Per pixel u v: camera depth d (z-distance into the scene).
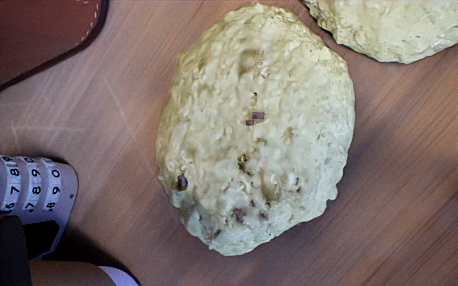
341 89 0.180
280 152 0.183
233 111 0.192
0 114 0.304
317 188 0.181
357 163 0.188
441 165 0.173
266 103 0.184
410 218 0.178
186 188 0.204
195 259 0.225
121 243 0.249
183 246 0.229
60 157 0.274
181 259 0.229
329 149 0.179
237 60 0.193
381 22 0.167
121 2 0.256
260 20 0.193
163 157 0.211
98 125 0.261
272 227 0.189
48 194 0.253
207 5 0.228
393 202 0.181
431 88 0.176
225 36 0.198
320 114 0.178
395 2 0.163
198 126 0.200
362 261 0.186
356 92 0.190
